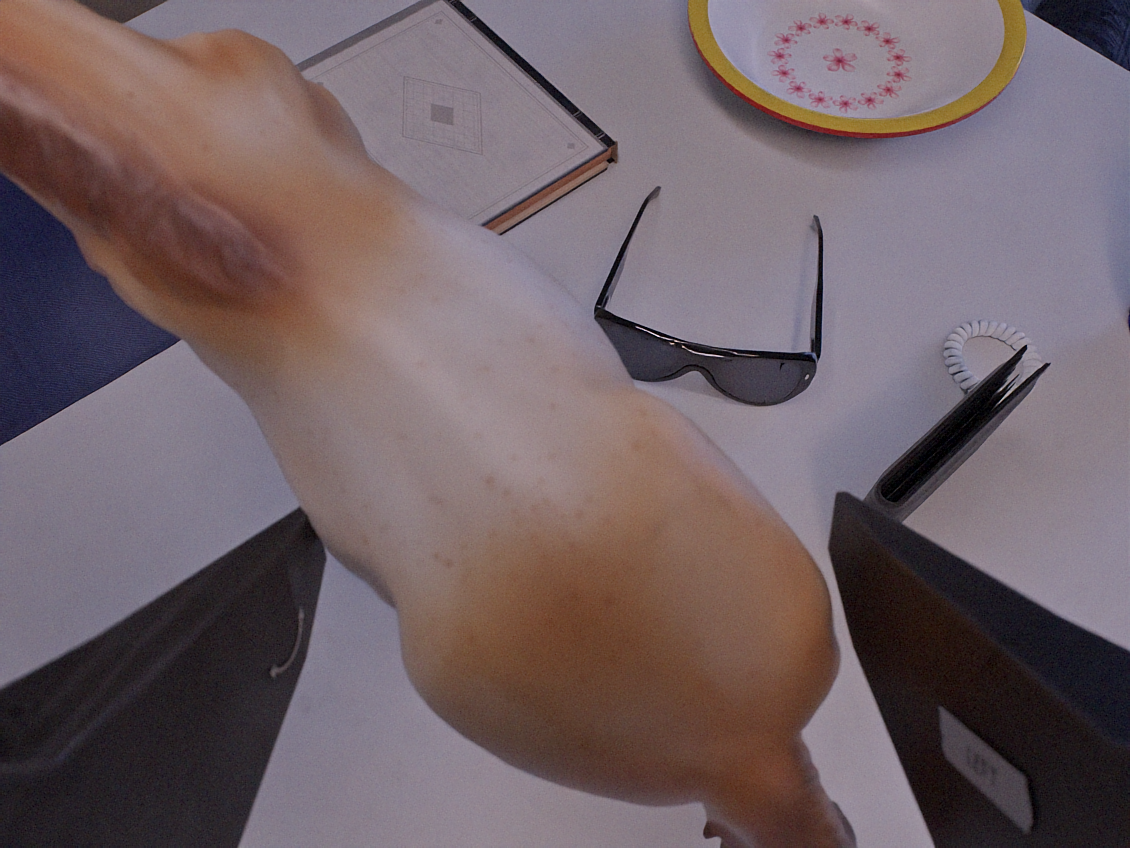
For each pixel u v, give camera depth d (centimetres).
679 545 10.0
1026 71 60.9
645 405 10.5
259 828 40.3
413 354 10.4
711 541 10.2
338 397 10.5
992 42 56.6
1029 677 8.0
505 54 60.1
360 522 10.8
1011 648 8.4
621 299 53.1
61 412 50.6
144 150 9.5
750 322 52.1
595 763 10.6
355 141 12.6
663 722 10.3
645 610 9.9
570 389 10.5
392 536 10.5
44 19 9.4
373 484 10.6
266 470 48.6
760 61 61.1
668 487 10.1
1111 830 7.2
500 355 10.6
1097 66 60.9
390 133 57.0
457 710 10.4
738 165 57.7
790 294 52.9
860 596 11.4
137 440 49.6
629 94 60.9
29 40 9.1
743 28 61.1
